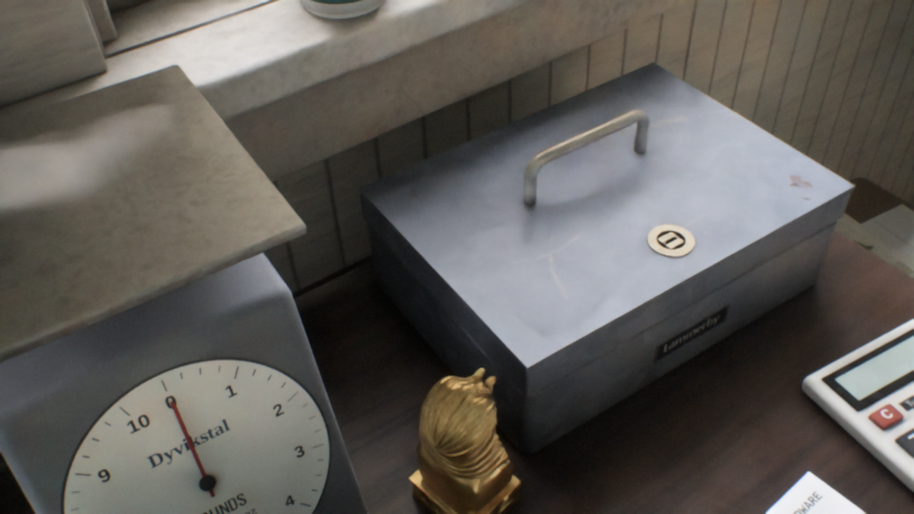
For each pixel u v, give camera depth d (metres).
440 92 0.650
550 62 0.728
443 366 0.567
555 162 0.577
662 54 0.811
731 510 0.487
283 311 0.405
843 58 1.015
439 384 0.444
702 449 0.516
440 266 0.511
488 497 0.460
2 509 0.505
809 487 0.488
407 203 0.553
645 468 0.508
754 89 0.939
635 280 0.497
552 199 0.551
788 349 0.567
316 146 0.610
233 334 0.397
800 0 0.896
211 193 0.384
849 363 0.538
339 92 0.596
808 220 0.541
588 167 0.572
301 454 0.431
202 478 0.407
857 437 0.510
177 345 0.386
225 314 0.395
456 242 0.525
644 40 0.784
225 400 0.403
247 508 0.425
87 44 0.477
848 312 0.588
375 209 0.556
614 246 0.518
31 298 0.341
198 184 0.388
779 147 0.580
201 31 0.521
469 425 0.428
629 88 0.636
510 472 0.469
